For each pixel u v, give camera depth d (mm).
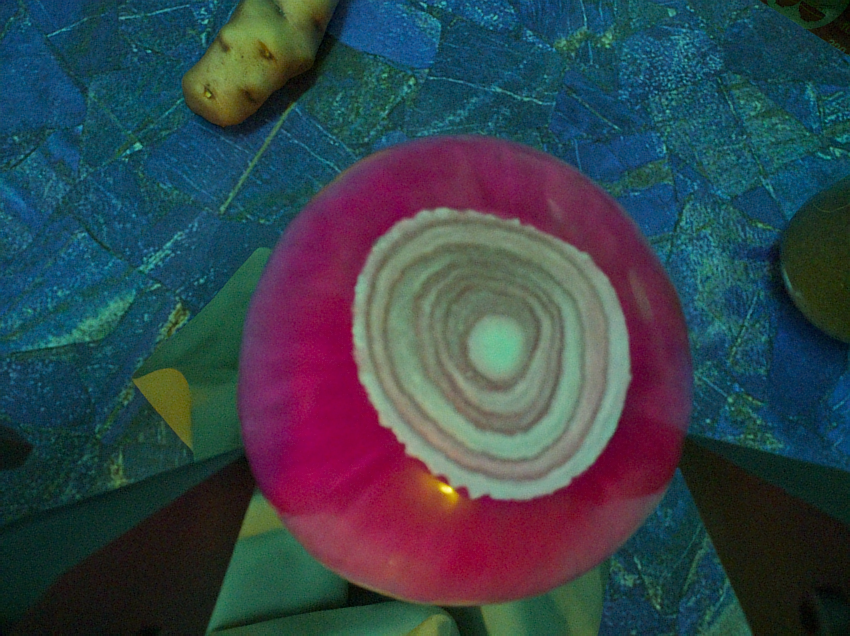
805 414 296
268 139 322
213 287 301
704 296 310
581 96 336
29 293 297
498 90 335
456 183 80
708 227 319
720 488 90
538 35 345
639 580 275
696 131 333
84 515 73
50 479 276
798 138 335
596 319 75
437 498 71
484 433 71
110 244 305
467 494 70
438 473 70
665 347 81
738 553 85
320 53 337
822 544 65
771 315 308
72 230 306
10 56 329
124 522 70
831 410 297
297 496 82
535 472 71
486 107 332
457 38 342
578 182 90
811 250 269
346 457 74
